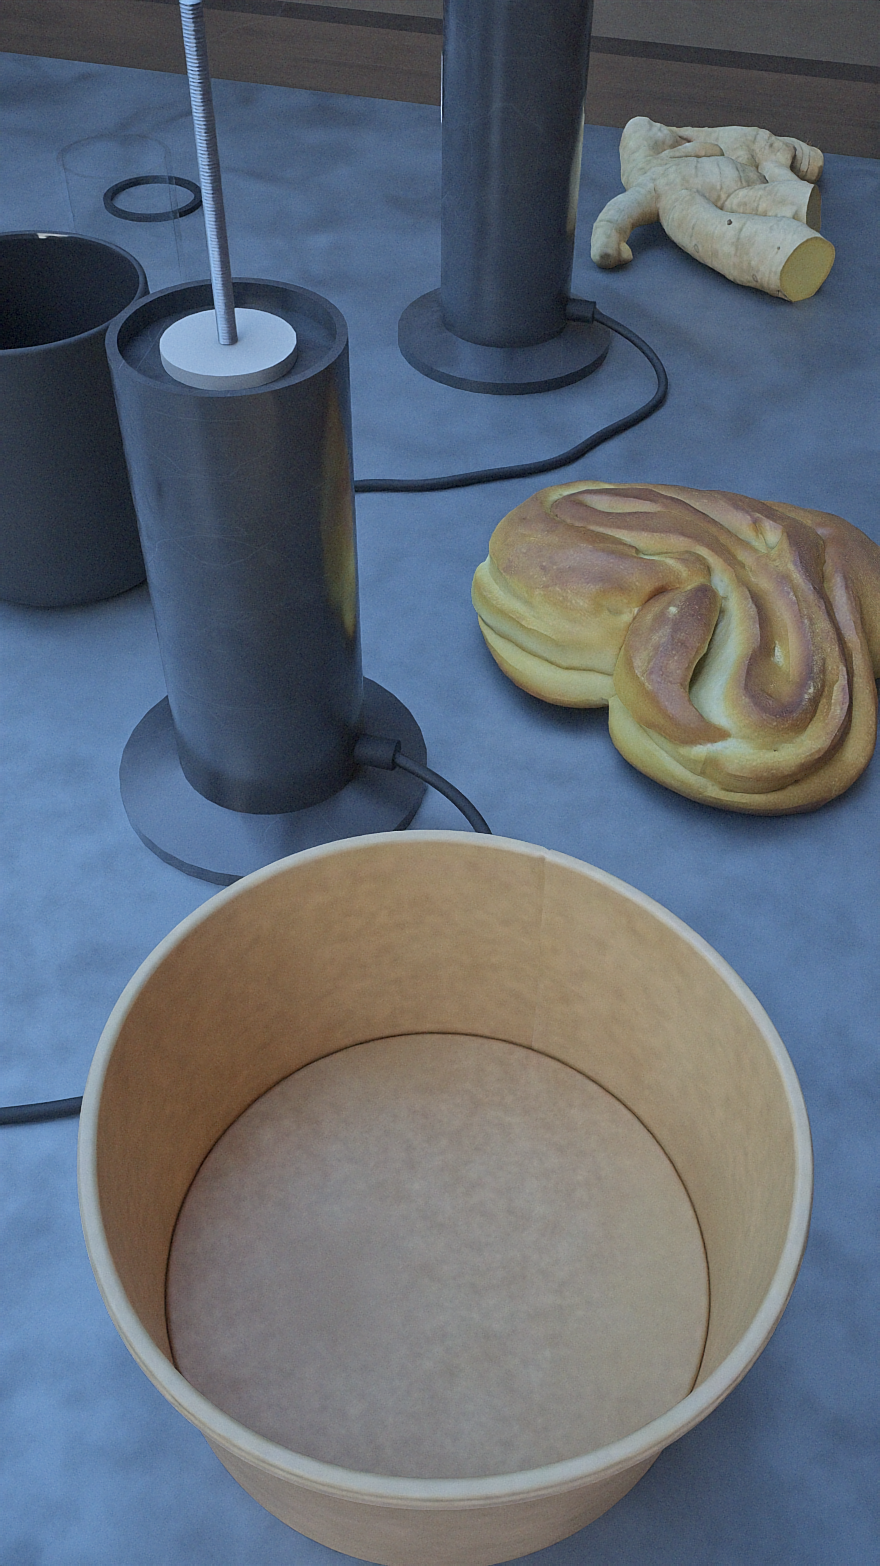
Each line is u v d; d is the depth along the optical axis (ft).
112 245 1.607
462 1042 1.238
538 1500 0.843
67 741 1.539
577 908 1.102
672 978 1.066
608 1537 0.988
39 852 1.427
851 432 1.995
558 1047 1.218
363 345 2.151
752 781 1.417
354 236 2.411
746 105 2.860
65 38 3.164
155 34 3.100
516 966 1.175
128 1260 0.945
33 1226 1.145
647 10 2.789
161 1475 1.013
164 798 1.439
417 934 1.165
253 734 1.332
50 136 2.693
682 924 1.040
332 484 1.185
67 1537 0.985
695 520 1.566
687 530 1.549
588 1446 1.002
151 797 1.444
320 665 1.301
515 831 1.454
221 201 1.062
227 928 1.070
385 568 1.763
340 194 2.528
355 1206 1.128
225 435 1.098
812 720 1.428
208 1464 1.019
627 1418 1.016
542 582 1.524
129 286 1.619
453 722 1.568
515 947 1.161
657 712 1.421
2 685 1.602
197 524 1.162
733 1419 1.045
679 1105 1.123
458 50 1.813
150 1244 1.046
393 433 1.980
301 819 1.413
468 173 1.909
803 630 1.473
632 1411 1.019
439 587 1.737
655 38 2.820
